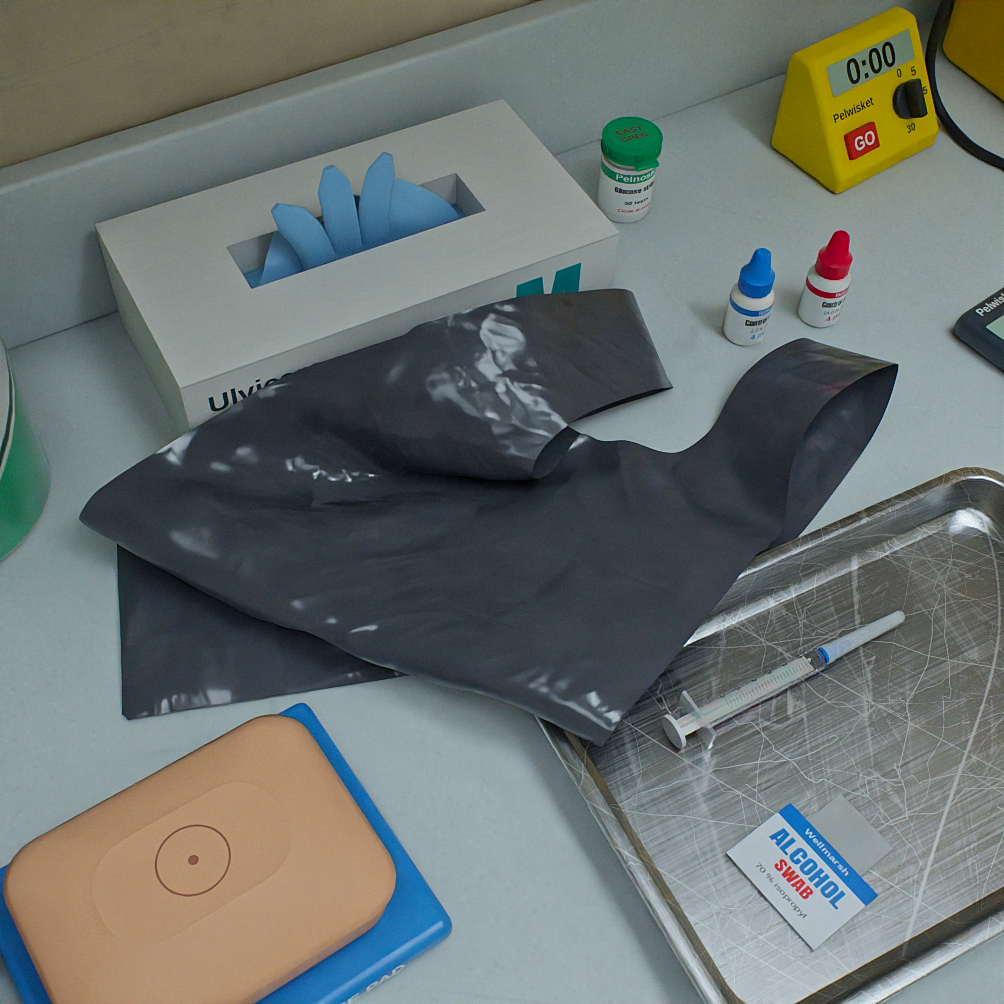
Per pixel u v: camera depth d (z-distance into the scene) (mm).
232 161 691
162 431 673
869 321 733
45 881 474
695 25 796
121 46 633
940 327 731
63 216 661
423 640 555
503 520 615
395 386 614
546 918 524
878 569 626
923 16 904
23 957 494
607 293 672
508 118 724
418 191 683
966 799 555
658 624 567
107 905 464
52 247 671
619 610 570
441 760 565
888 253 768
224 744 509
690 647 597
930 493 629
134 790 497
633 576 588
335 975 493
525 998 505
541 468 644
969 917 522
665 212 785
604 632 558
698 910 523
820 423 685
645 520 614
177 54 652
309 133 703
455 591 581
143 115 667
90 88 641
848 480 664
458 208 708
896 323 733
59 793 552
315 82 690
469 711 579
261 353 612
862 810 551
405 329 643
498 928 521
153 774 511
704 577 589
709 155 819
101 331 715
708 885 530
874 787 557
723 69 837
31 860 480
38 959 466
